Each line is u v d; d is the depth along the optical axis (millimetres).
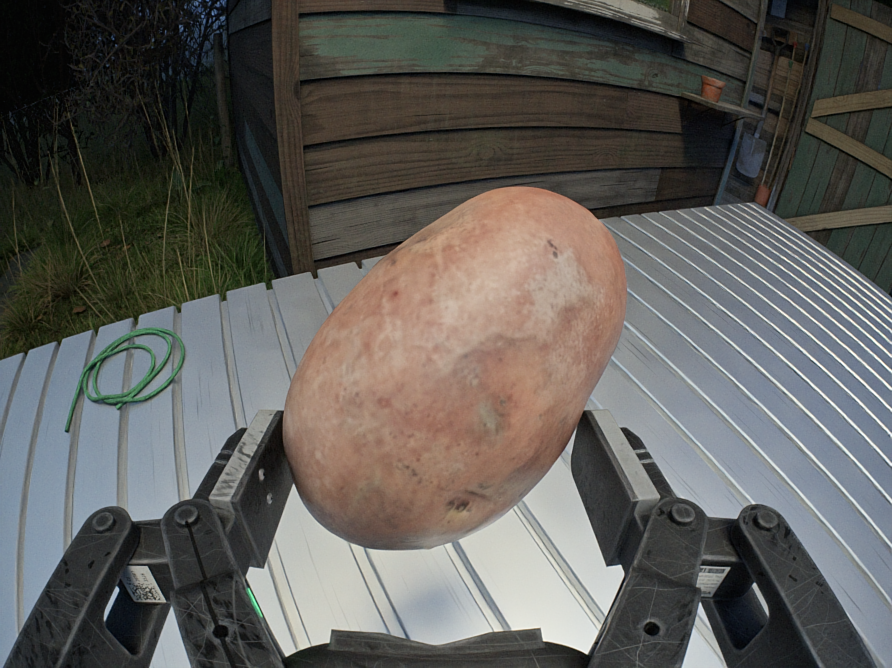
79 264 1809
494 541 274
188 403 341
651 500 79
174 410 336
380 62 780
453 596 242
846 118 1567
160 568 62
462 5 773
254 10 899
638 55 1062
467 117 955
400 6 717
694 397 389
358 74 774
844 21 1272
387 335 85
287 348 425
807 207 1999
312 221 932
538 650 50
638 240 650
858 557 234
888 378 425
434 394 82
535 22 870
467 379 83
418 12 748
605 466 93
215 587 50
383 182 958
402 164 956
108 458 282
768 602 53
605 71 1046
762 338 474
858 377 425
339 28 699
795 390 401
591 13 863
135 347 385
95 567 51
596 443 100
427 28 778
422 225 1083
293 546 258
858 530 255
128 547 60
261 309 451
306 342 416
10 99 1966
